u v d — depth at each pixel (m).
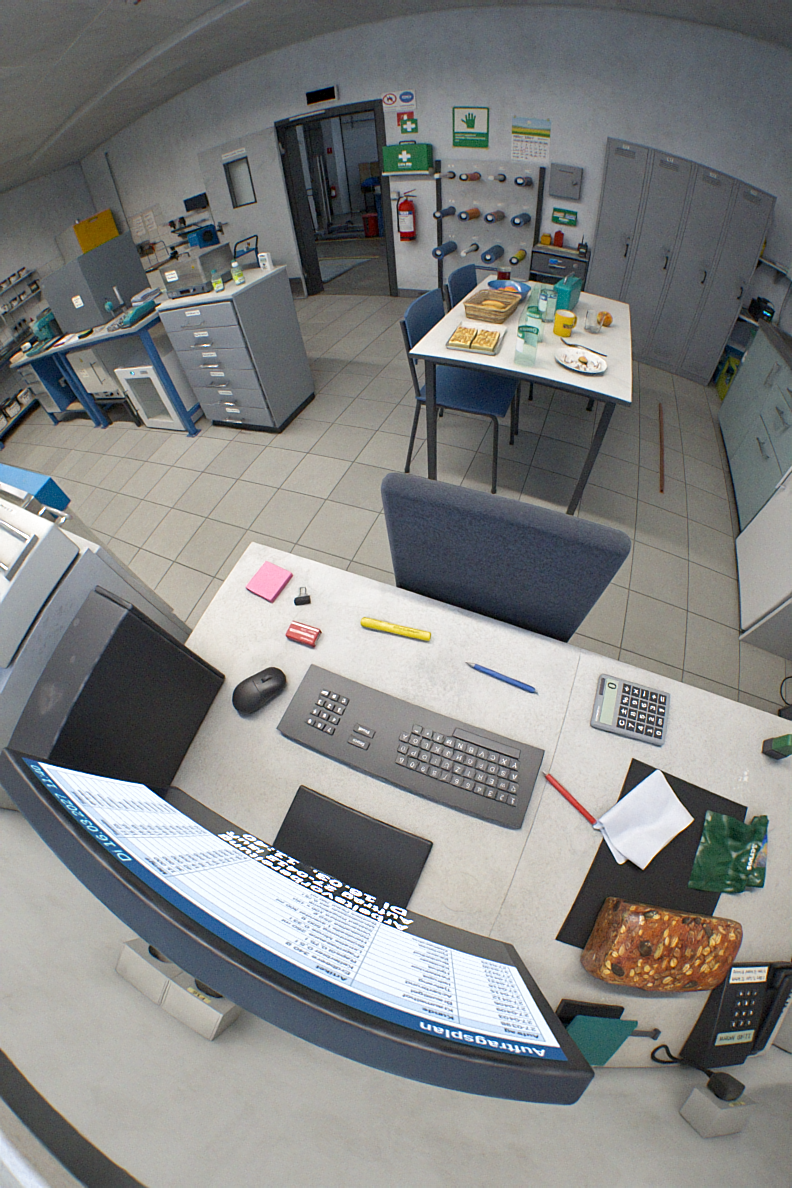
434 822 0.586
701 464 1.994
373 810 0.599
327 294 3.475
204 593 1.692
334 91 1.299
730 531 1.748
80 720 0.401
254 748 0.651
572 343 1.290
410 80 1.181
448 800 0.585
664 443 2.078
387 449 2.073
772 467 1.375
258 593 0.786
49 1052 0.096
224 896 0.254
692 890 0.488
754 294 1.834
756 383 1.548
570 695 0.674
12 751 0.238
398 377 2.446
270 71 1.050
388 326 2.898
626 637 1.504
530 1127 0.198
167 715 0.572
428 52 0.899
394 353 2.630
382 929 0.330
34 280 2.253
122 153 1.643
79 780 0.297
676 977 0.338
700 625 1.509
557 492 1.880
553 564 0.603
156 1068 0.159
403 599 0.777
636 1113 0.197
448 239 2.578
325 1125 0.169
